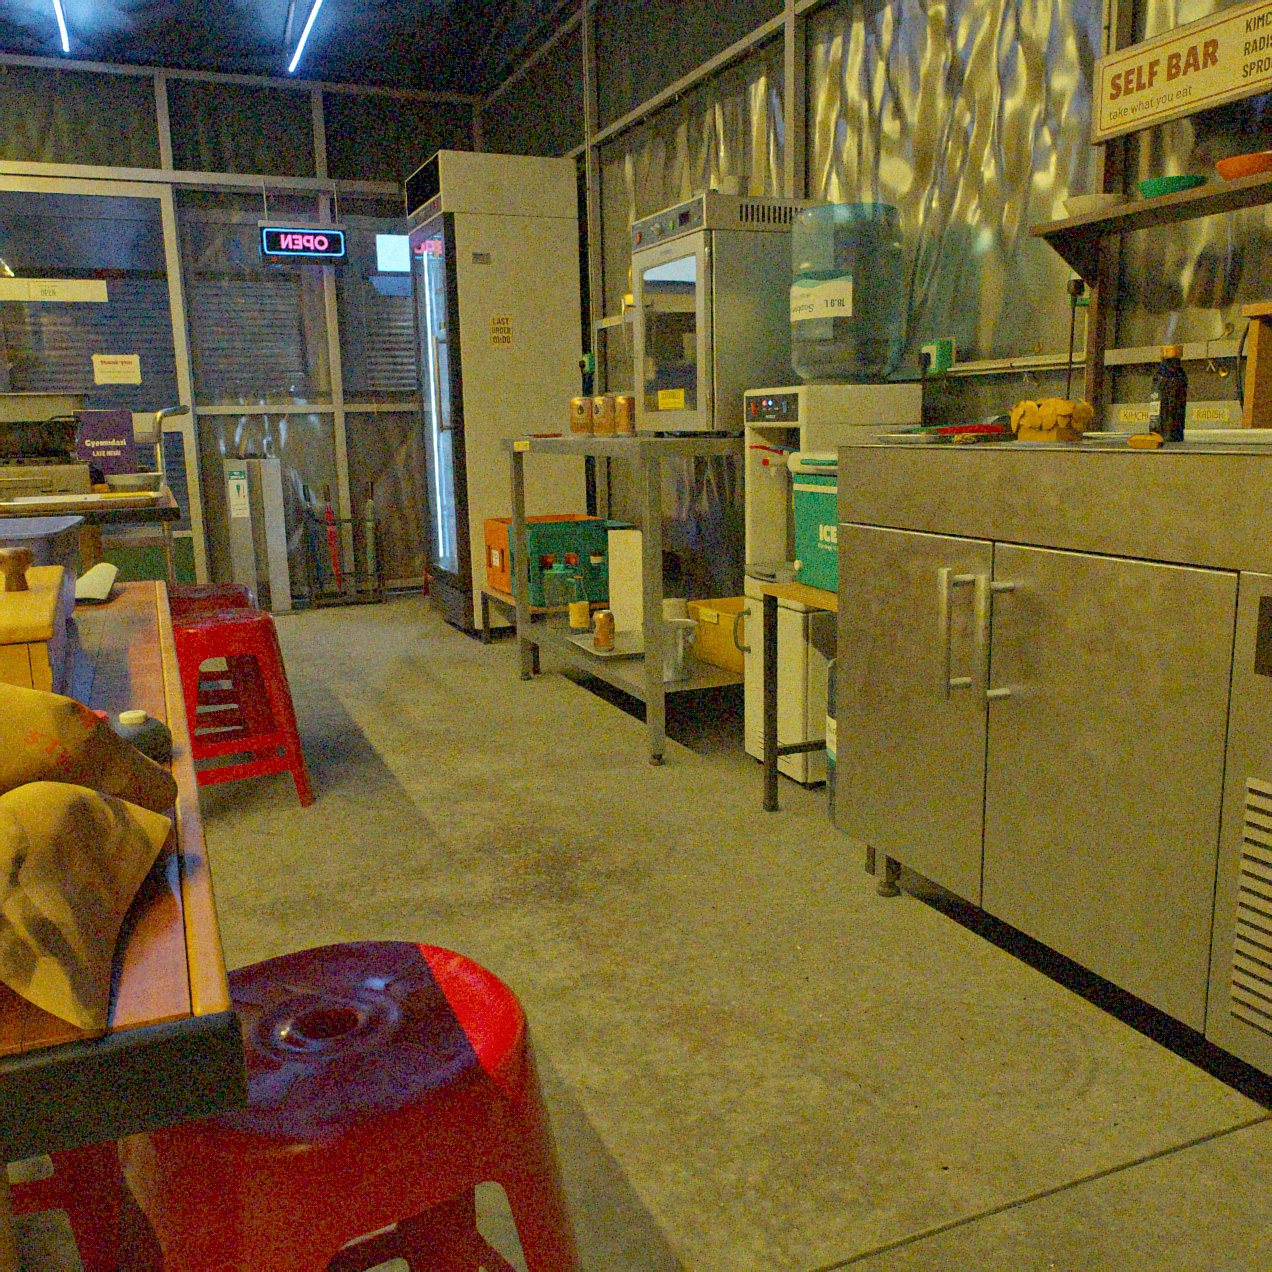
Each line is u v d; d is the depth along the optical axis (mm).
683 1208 1348
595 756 3181
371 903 2233
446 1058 823
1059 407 1844
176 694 711
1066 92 2394
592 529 4248
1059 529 1588
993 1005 1795
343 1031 897
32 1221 1351
